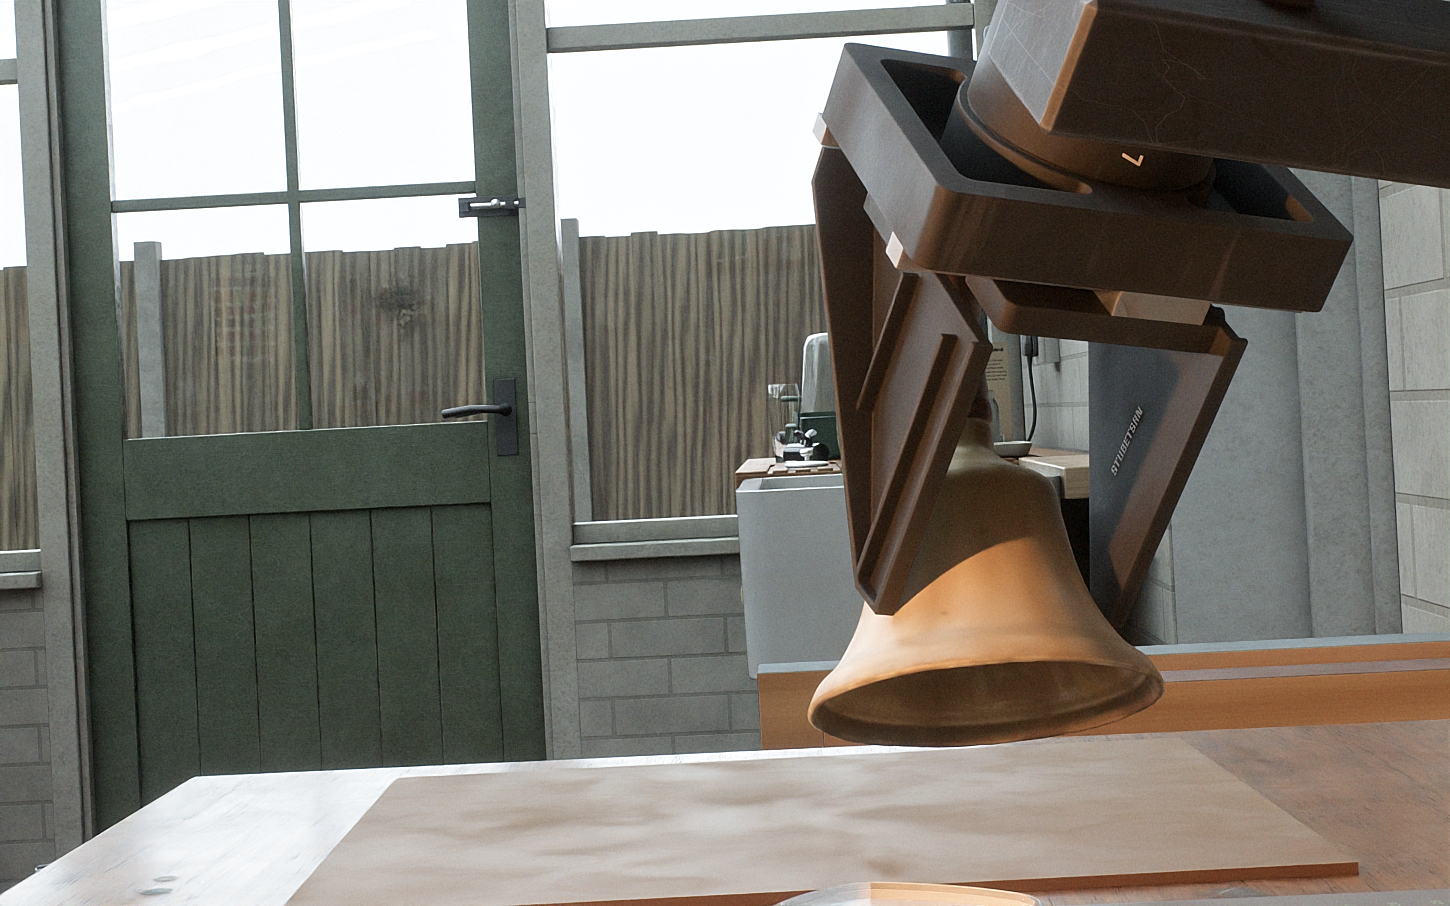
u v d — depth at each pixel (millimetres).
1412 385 1572
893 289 507
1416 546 1584
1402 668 968
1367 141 396
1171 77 378
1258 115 387
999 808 668
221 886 626
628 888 581
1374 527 2598
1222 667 1066
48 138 4314
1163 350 505
